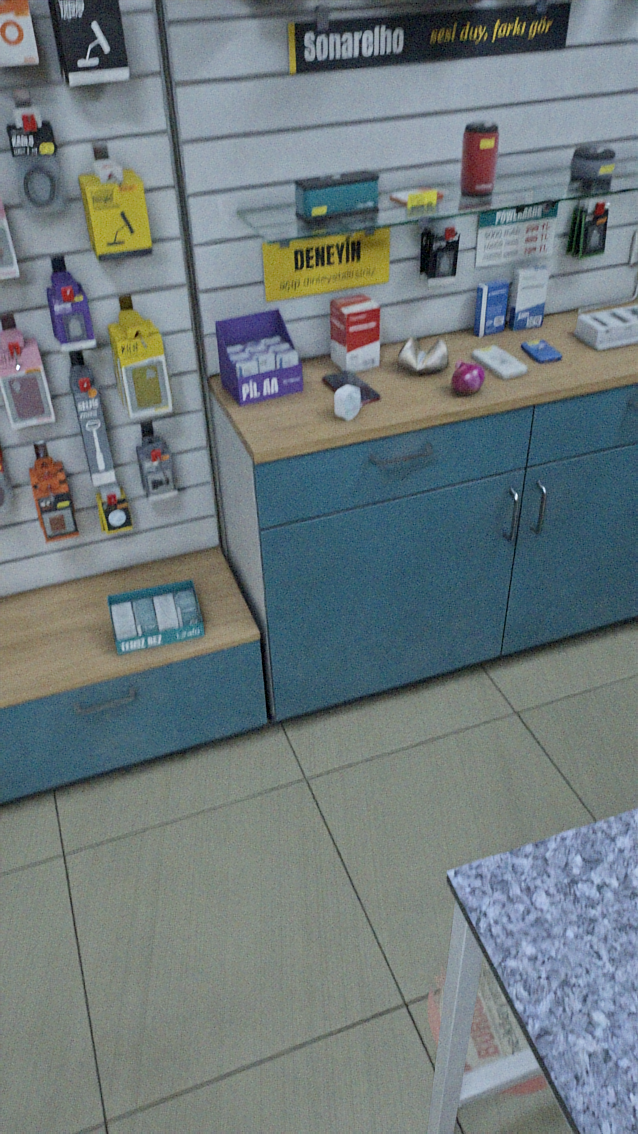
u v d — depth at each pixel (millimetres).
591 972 968
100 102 1631
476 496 2040
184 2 1586
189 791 2184
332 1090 1634
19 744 1988
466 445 1941
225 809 2137
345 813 2118
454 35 1776
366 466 1878
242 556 2143
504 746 2268
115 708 2027
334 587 2049
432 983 1787
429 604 2195
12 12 1420
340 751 2270
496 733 2303
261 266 1918
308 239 1914
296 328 2031
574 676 2459
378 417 1852
